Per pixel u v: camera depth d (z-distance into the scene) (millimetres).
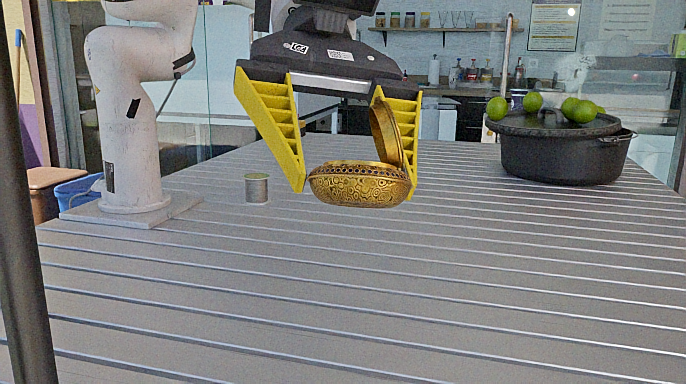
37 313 235
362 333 548
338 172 284
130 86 853
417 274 696
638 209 1005
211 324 561
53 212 2401
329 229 865
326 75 400
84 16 8823
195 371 479
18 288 227
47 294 622
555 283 675
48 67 2728
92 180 2398
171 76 931
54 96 2783
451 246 798
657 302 627
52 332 540
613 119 1200
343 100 4561
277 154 327
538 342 536
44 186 2326
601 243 821
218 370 481
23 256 226
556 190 1136
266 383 463
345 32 433
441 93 4313
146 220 859
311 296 629
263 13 469
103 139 881
